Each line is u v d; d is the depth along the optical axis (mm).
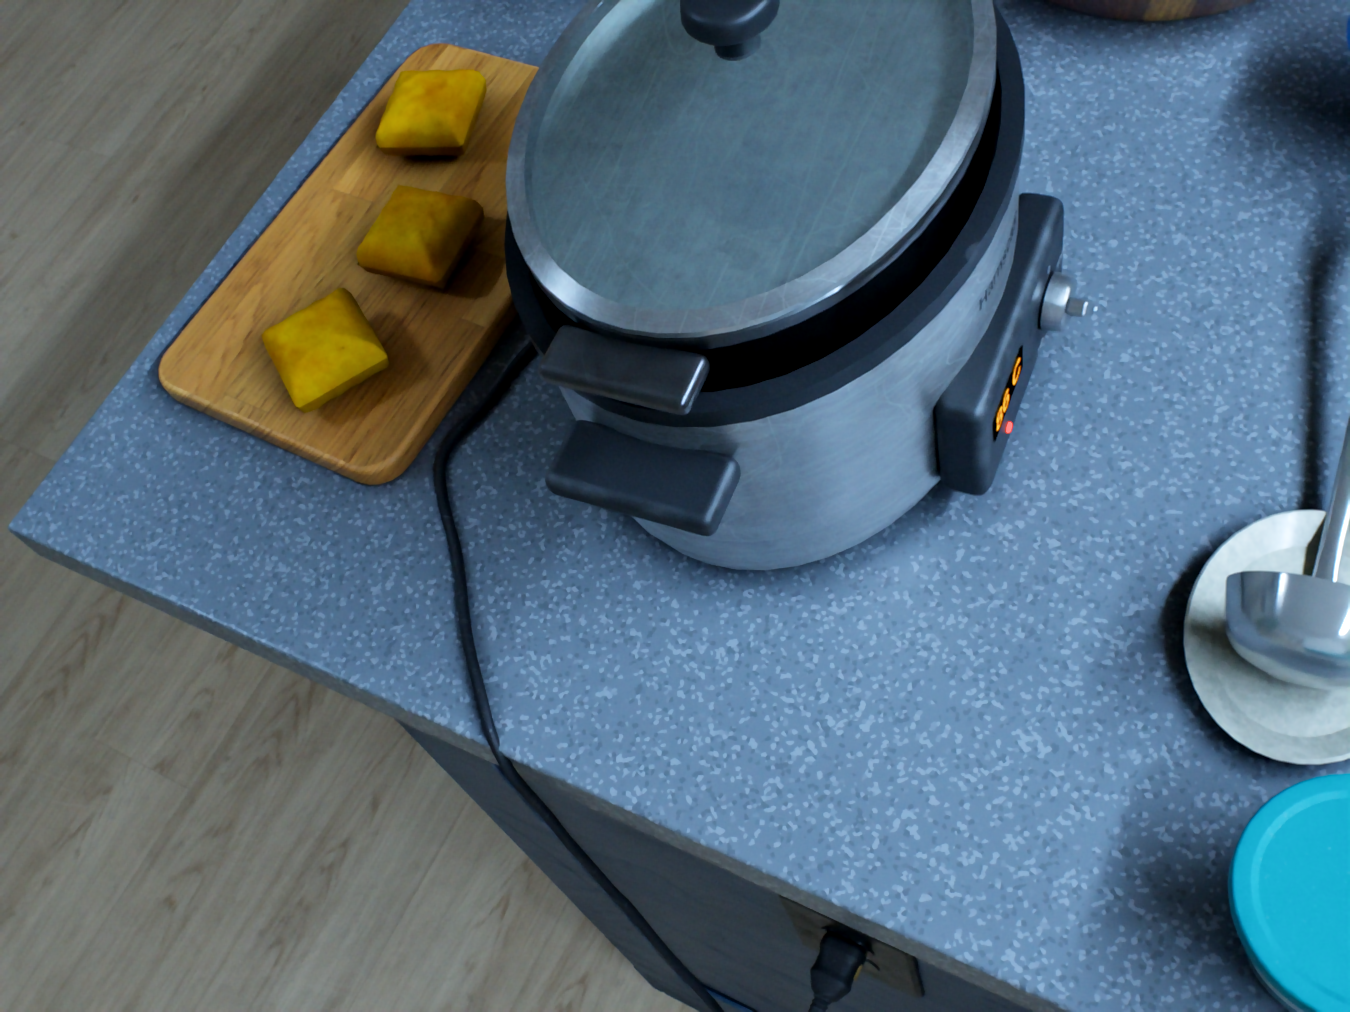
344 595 853
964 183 662
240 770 1864
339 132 1069
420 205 925
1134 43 942
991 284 699
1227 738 696
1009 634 749
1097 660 731
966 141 631
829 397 647
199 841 1823
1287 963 579
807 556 764
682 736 759
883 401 673
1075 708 721
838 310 630
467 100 983
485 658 809
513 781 787
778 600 788
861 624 770
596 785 755
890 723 738
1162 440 787
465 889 1713
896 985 887
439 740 918
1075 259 863
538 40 1073
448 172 993
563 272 639
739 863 722
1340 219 836
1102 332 832
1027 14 977
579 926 1660
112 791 1889
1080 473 788
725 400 637
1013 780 709
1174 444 785
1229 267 836
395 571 853
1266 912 592
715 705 764
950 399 707
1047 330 775
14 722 1981
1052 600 753
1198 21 940
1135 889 670
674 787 745
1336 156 860
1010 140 679
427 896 1719
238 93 2584
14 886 1848
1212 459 775
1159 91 916
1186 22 942
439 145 978
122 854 1838
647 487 663
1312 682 655
